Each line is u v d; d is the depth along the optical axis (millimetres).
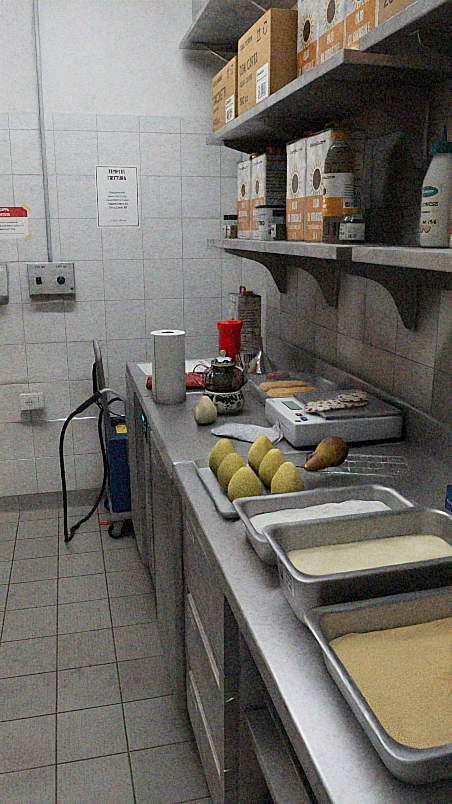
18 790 1643
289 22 1797
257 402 2077
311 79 1455
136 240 3119
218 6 2340
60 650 2221
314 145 1689
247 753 1243
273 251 1813
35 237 3001
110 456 2915
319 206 1687
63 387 3216
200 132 3061
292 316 2576
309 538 1003
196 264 3221
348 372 2084
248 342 2596
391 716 691
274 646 854
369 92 1476
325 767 655
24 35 2774
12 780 1674
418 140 1535
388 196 1746
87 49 2851
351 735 698
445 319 1519
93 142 2955
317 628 788
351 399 1723
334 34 1539
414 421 1631
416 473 1465
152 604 2504
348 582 865
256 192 2228
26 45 2786
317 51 1653
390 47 1176
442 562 877
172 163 3067
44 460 3288
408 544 1009
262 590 990
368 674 757
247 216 2364
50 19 2782
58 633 2317
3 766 1720
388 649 801
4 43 2763
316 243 1676
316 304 2315
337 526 1012
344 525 1014
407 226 1659
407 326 1657
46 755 1761
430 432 1559
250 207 2334
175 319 3267
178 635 1672
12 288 3035
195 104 3027
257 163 2193
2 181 2903
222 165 3126
